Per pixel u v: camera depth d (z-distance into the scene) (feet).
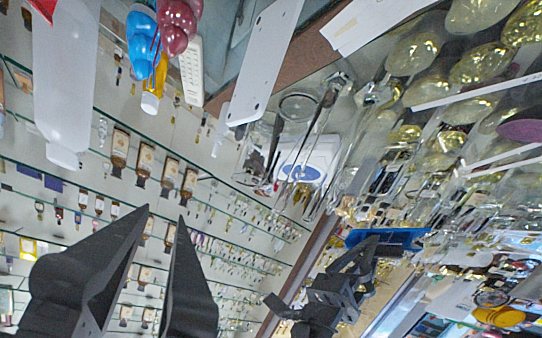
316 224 5.567
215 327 0.252
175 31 0.849
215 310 0.257
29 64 2.974
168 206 4.676
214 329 0.252
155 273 5.402
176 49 0.896
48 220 3.980
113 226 0.314
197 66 1.245
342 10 0.828
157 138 3.969
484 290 3.632
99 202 3.594
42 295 0.238
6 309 3.855
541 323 22.818
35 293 0.237
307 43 0.989
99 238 0.295
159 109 3.764
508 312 5.187
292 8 0.816
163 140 4.020
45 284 0.230
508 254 4.262
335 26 0.884
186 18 0.829
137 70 1.089
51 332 0.236
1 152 3.303
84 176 3.847
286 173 1.976
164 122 3.886
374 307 9.770
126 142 3.296
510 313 5.183
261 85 0.929
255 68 0.950
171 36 0.860
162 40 0.884
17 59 2.913
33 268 0.226
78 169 3.764
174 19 0.829
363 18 0.830
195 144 4.257
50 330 0.237
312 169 1.754
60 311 0.245
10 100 3.073
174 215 4.827
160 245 5.069
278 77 1.211
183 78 1.372
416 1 0.739
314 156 1.592
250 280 6.825
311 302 1.097
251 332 7.322
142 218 0.353
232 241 5.790
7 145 3.290
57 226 4.083
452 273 3.234
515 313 5.152
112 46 3.033
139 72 1.094
